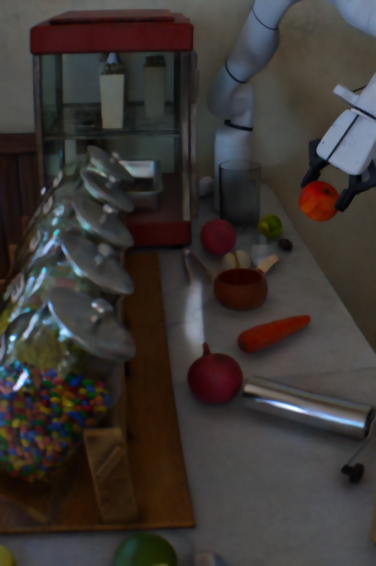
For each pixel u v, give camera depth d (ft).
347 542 2.303
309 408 2.993
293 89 6.735
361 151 4.176
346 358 3.696
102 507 2.179
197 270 4.697
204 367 3.089
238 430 2.976
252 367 3.536
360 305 7.468
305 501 2.529
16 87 5.920
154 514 2.294
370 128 4.203
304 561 2.185
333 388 3.393
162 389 3.172
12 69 5.872
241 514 2.414
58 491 2.319
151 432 2.818
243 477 2.646
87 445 2.112
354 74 6.883
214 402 3.103
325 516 2.446
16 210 6.142
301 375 3.500
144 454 2.655
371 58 6.898
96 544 2.121
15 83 5.909
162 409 3.006
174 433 2.835
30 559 1.990
